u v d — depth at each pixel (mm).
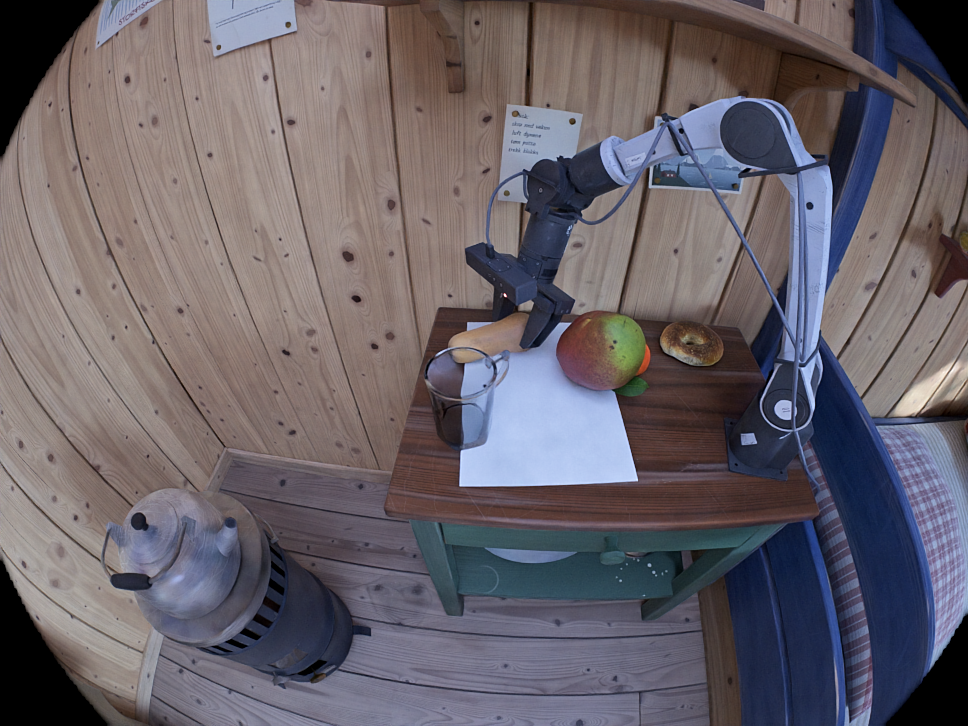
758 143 282
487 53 441
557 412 543
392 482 463
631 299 686
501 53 441
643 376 595
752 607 610
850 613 433
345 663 782
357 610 883
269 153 539
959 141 334
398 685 756
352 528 1048
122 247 653
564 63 443
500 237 627
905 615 256
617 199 567
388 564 980
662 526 427
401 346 798
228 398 972
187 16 364
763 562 614
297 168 557
